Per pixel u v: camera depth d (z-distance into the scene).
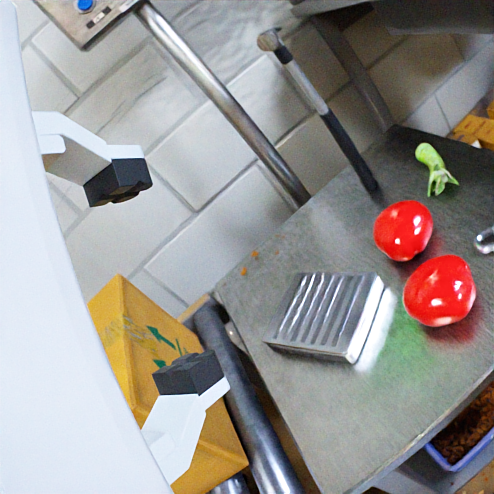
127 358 0.411
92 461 0.071
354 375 0.438
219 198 1.026
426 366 0.382
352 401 0.415
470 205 0.479
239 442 0.466
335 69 0.965
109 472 0.073
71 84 0.799
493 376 0.333
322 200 0.724
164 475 0.093
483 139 0.932
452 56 1.042
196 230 1.044
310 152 1.045
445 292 0.368
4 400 0.061
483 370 0.331
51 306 0.076
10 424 0.060
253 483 1.070
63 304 0.079
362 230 0.599
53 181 0.879
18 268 0.072
